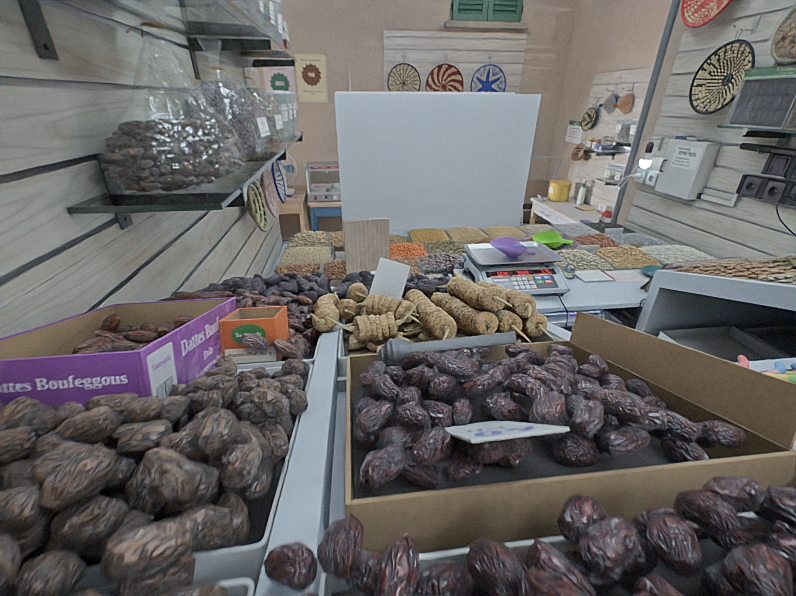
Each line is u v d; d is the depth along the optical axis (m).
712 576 0.184
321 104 3.984
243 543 0.270
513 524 0.270
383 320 0.644
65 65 0.582
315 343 0.776
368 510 0.254
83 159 0.625
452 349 0.505
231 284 0.944
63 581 0.167
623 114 3.287
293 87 3.880
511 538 0.272
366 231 1.438
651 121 2.363
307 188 3.953
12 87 0.486
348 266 1.478
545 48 4.005
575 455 0.286
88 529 0.200
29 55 0.516
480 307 0.664
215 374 0.415
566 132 4.168
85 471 0.199
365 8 3.657
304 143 4.135
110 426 0.264
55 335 0.492
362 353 0.668
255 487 0.269
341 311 0.795
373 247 1.472
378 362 0.429
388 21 3.727
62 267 0.551
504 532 0.270
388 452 0.267
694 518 0.199
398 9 3.693
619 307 1.510
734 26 1.726
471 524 0.266
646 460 0.310
